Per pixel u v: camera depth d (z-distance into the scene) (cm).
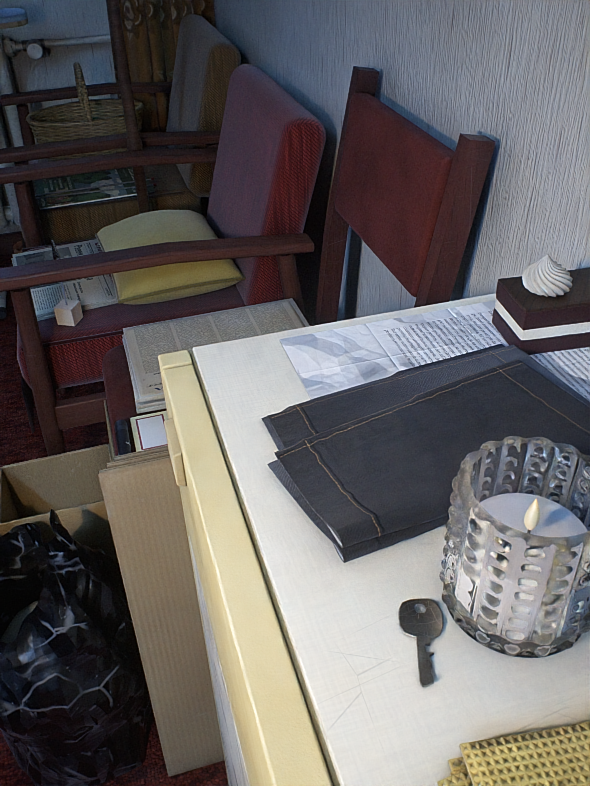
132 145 168.2
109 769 108.5
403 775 31.7
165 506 91.8
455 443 47.2
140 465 88.4
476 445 46.8
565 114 70.4
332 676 35.5
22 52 229.0
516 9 74.7
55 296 143.3
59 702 94.9
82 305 140.2
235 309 124.8
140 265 122.5
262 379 55.6
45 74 234.2
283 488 46.1
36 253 159.1
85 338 133.9
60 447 139.5
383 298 127.1
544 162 75.1
